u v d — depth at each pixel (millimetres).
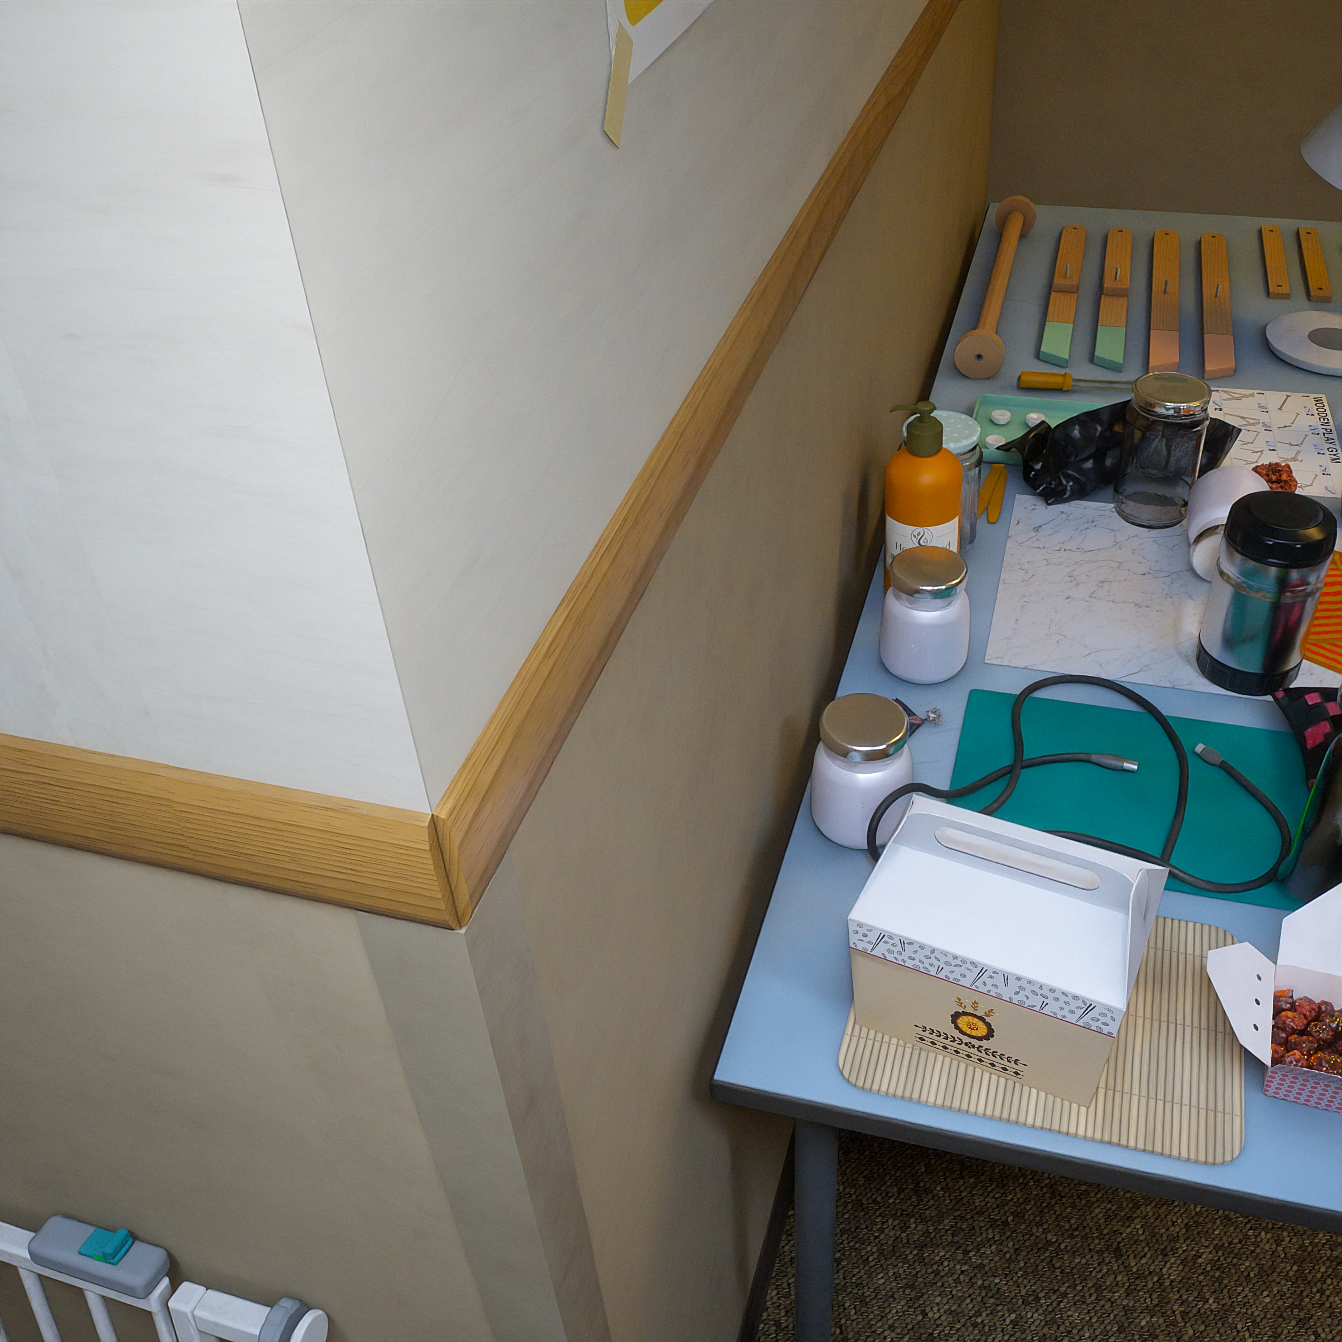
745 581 987
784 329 978
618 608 680
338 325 402
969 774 1246
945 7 1583
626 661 731
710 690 928
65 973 695
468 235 477
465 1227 736
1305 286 2040
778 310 937
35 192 388
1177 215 2297
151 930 638
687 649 853
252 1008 656
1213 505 1432
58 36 353
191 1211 852
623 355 657
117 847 586
